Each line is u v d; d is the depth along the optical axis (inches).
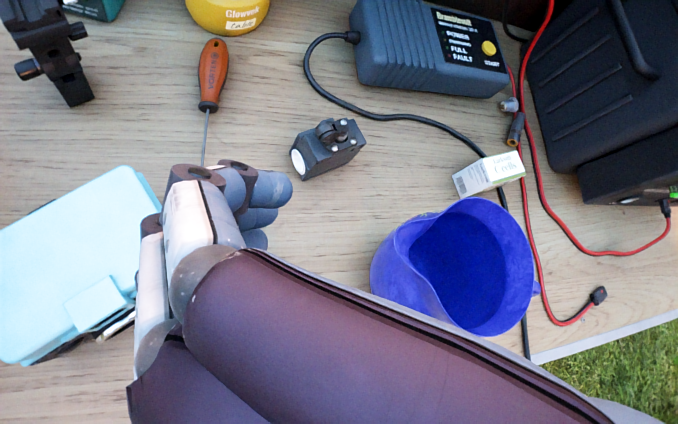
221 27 13.26
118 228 7.84
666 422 55.88
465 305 12.45
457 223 12.32
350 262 13.31
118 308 7.31
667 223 17.15
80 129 11.23
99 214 7.76
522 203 17.04
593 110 15.75
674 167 12.80
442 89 16.21
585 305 16.67
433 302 8.93
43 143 10.71
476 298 12.21
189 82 12.99
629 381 54.50
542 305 15.90
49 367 9.25
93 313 7.09
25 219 7.17
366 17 14.23
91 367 9.65
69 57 9.49
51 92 11.16
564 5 19.08
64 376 9.33
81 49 11.87
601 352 54.95
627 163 14.68
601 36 15.12
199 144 12.54
